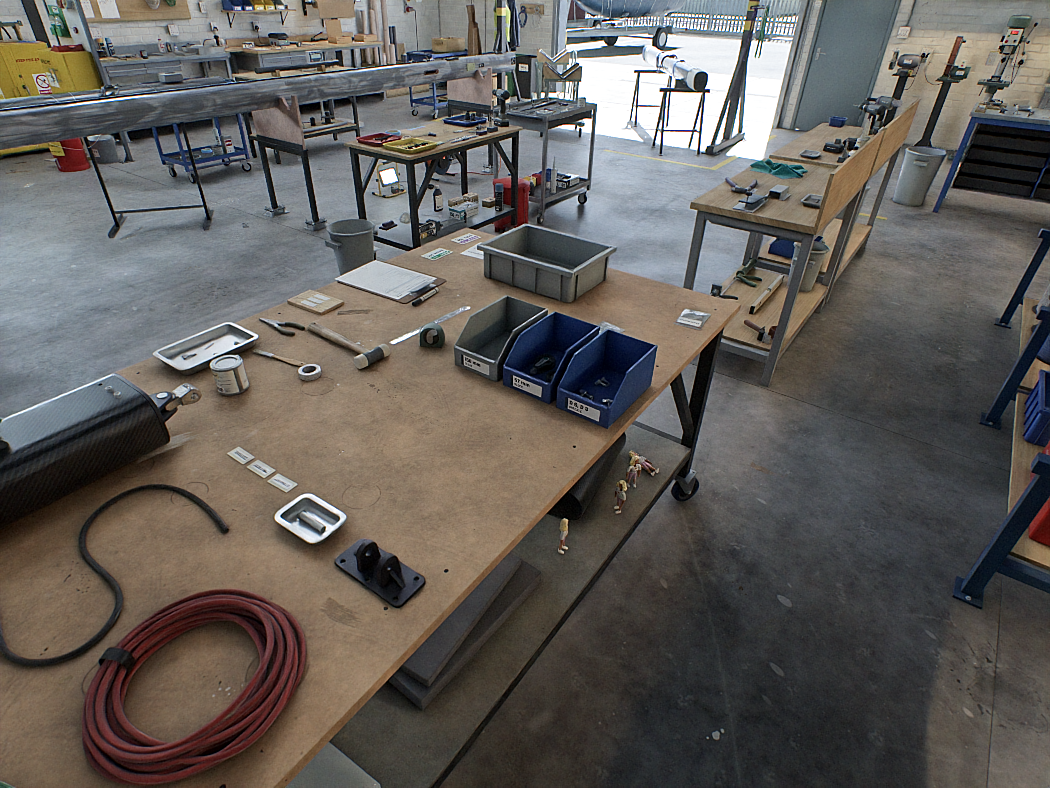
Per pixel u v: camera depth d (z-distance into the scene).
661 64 8.220
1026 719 1.828
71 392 1.297
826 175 3.533
